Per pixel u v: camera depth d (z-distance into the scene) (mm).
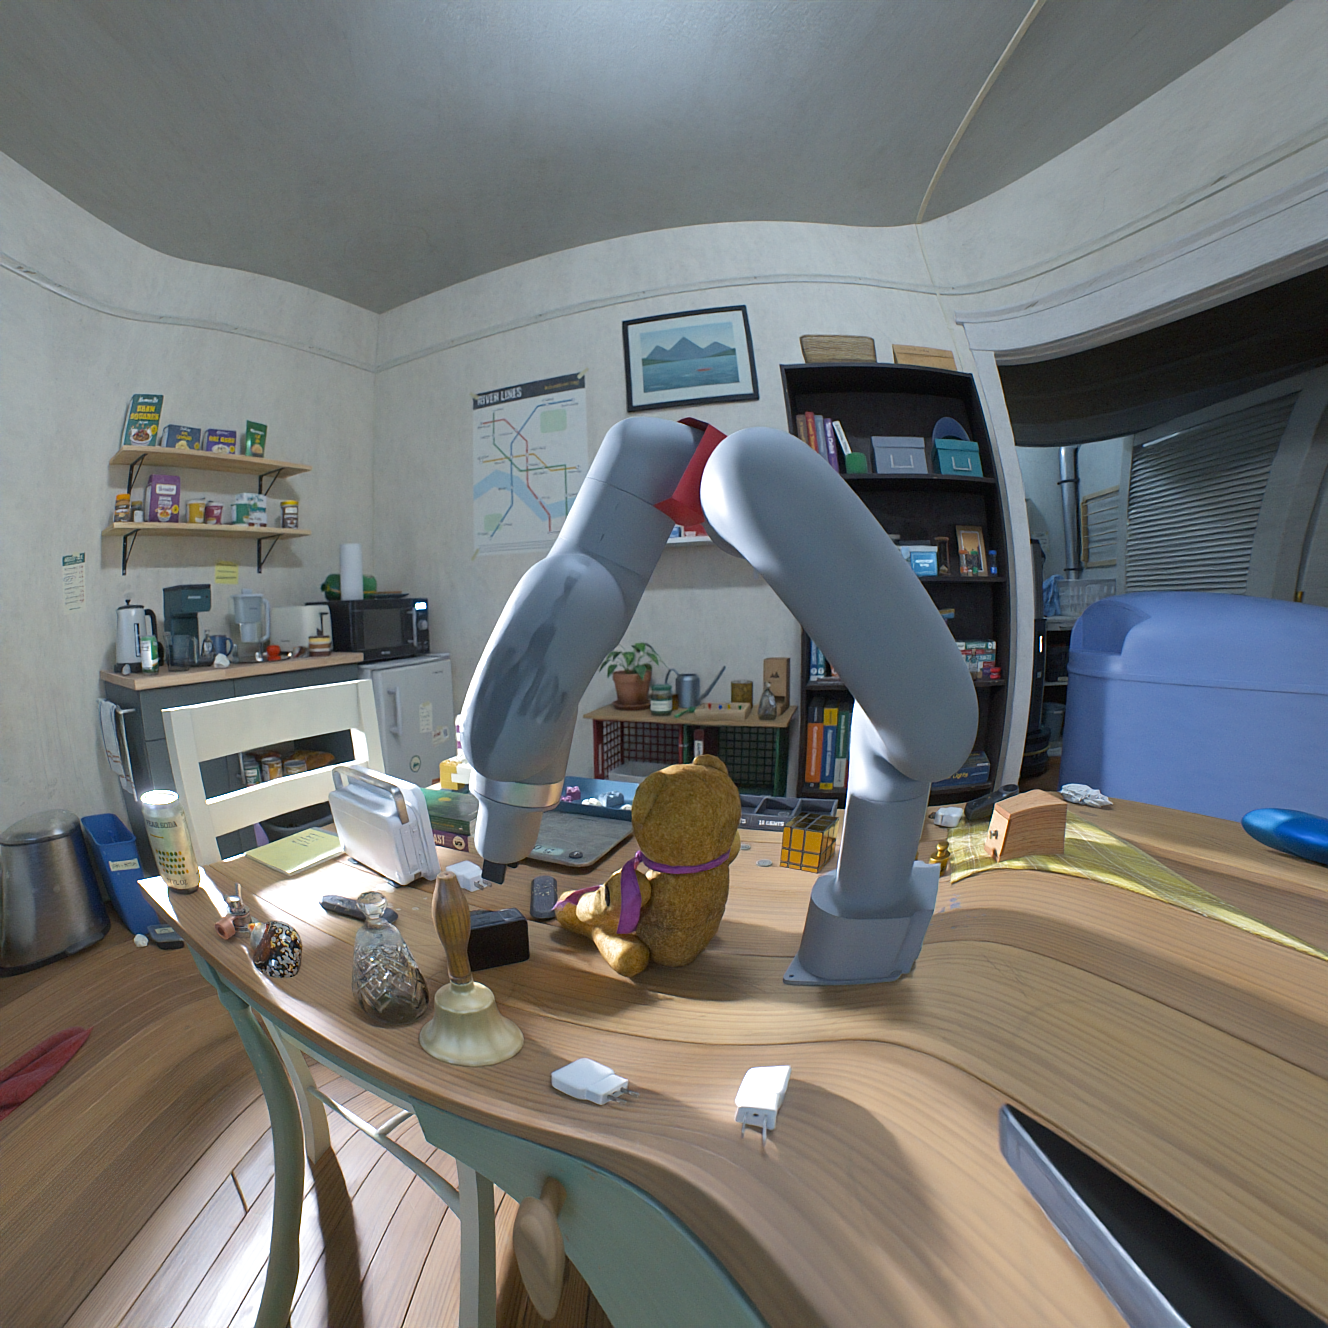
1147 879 433
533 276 2588
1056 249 1447
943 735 307
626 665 2252
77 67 1166
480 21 1023
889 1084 253
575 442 2534
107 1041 955
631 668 2239
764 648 2202
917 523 1842
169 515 1964
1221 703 1325
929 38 1144
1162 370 2214
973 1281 201
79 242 1444
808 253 1944
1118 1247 196
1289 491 1884
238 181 1404
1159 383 2222
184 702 1654
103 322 1517
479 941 504
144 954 1262
